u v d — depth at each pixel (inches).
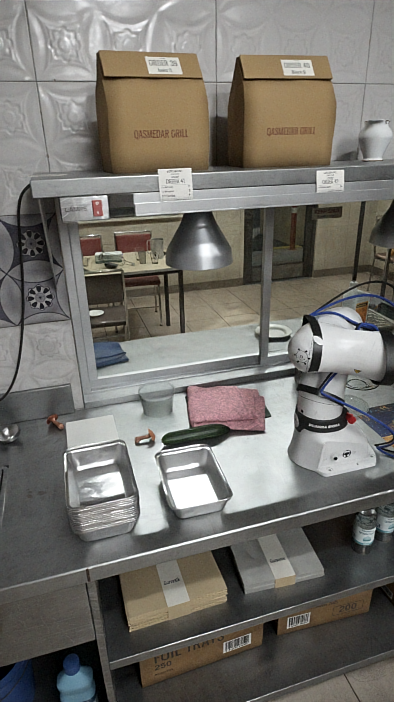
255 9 45.15
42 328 51.80
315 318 41.57
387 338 37.79
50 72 42.42
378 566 52.49
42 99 43.09
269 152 42.33
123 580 49.42
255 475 44.87
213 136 48.81
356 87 51.07
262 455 47.70
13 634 36.67
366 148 48.72
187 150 40.13
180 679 54.83
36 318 51.15
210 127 48.36
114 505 35.97
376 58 50.42
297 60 41.50
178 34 44.14
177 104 38.51
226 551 55.00
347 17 47.87
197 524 39.27
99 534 37.39
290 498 41.85
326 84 41.88
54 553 36.83
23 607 35.83
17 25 40.34
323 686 59.85
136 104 37.43
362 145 48.96
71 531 36.27
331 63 49.27
